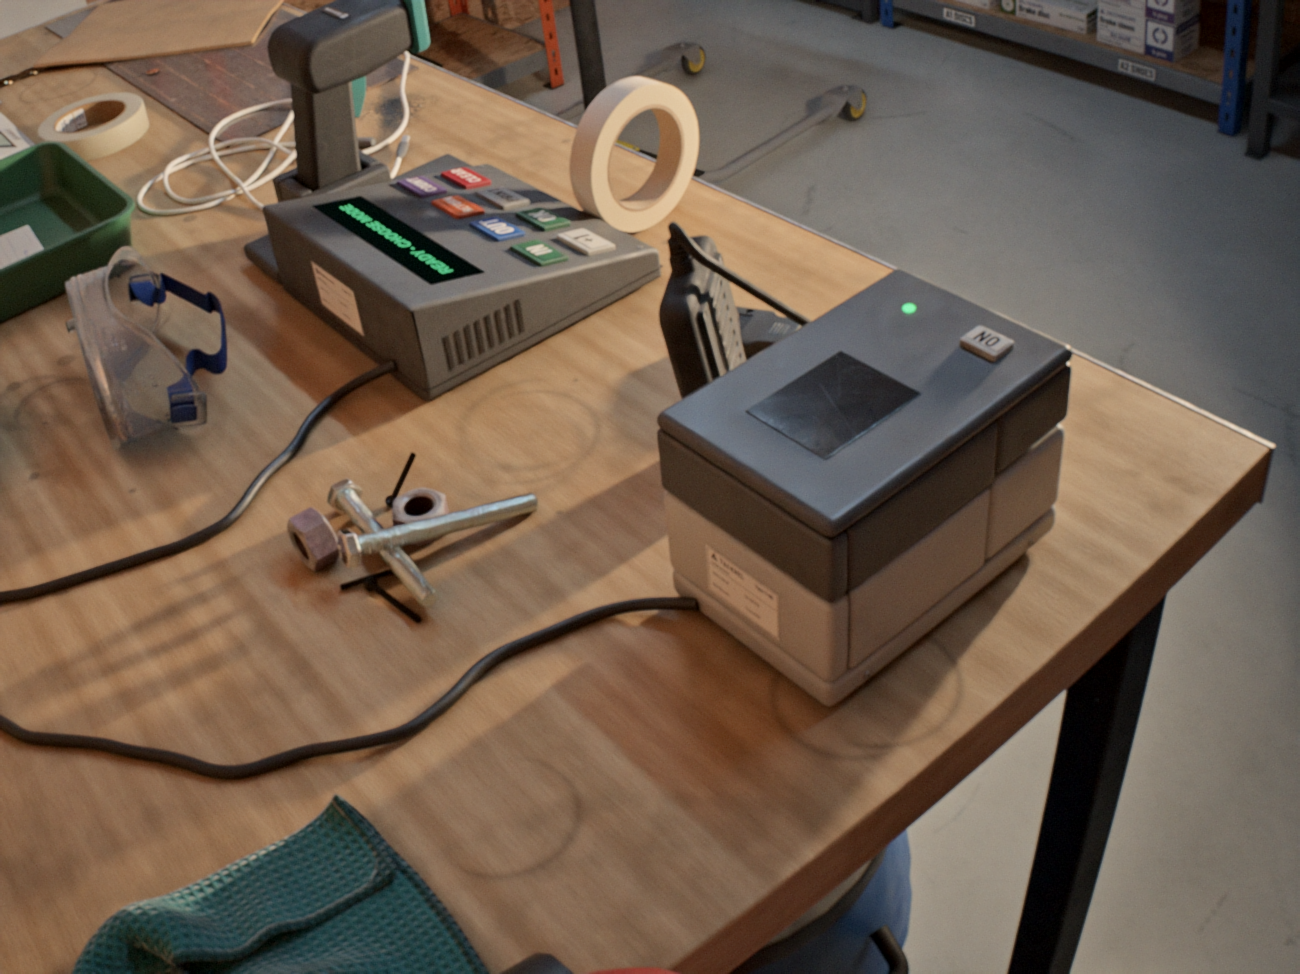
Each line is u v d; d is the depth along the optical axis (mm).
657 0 3939
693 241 749
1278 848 1337
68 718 702
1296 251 2298
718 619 665
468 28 3702
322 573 769
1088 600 633
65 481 890
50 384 998
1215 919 1289
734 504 609
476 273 899
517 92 3547
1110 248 2436
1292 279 2231
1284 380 2012
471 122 1253
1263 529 1759
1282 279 2238
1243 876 1322
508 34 3610
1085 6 3007
